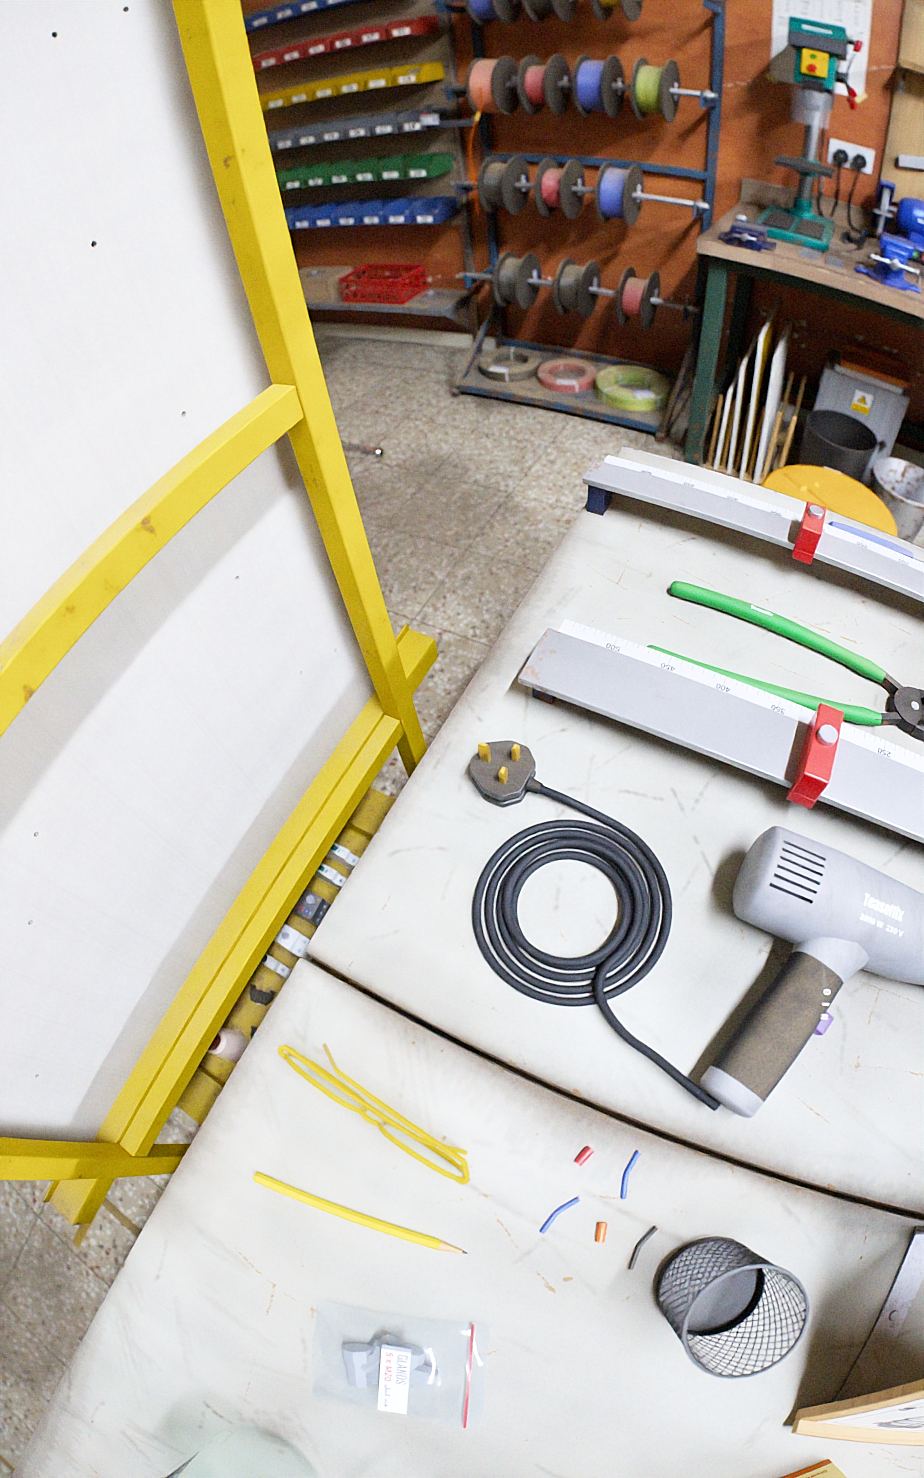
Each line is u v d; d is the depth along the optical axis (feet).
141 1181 3.290
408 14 4.303
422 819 1.709
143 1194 3.240
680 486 2.136
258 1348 0.984
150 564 1.427
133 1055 1.926
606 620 2.033
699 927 1.504
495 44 4.541
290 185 6.431
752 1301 0.998
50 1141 1.441
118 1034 1.824
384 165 5.940
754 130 4.436
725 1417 0.840
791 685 1.861
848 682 1.854
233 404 1.451
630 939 1.461
